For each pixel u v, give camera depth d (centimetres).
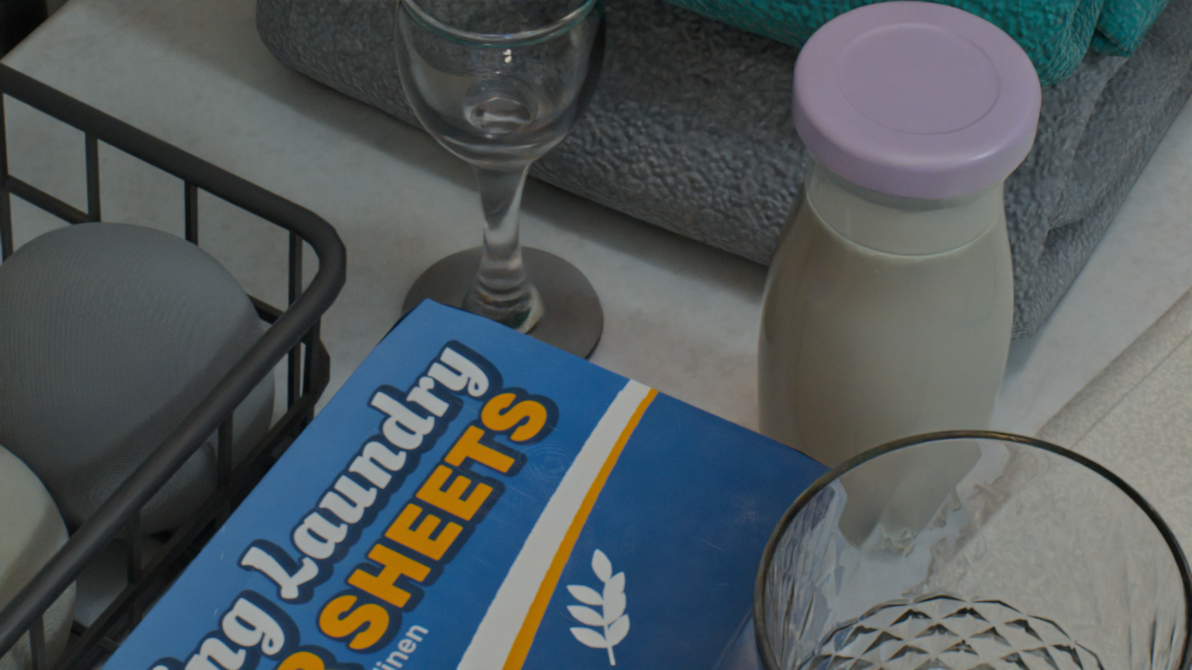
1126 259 66.3
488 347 55.7
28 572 51.7
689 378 63.3
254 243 66.7
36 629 50.1
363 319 64.7
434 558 51.3
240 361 54.2
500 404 54.5
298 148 69.4
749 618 50.2
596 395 54.7
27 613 49.2
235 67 71.9
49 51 72.3
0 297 55.9
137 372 54.6
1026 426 62.0
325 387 58.3
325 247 56.8
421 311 56.5
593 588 50.8
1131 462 61.0
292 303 55.7
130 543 52.7
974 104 51.9
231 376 53.9
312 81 71.4
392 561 51.2
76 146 69.4
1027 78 52.4
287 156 69.2
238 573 51.0
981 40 53.3
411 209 67.7
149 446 54.6
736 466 53.2
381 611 50.3
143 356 54.7
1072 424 62.0
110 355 54.6
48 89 60.6
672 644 49.7
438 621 50.1
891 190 51.1
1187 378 63.0
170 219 67.3
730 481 52.9
